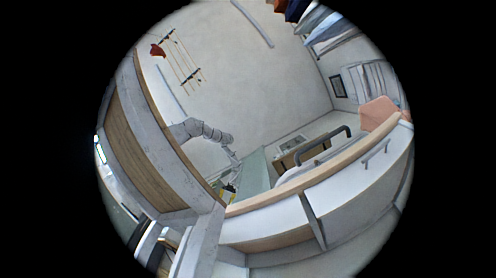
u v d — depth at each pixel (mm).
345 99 1351
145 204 239
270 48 1417
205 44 1345
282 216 270
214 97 1780
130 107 104
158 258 694
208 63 1513
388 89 513
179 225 233
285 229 232
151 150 135
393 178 201
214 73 1599
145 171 202
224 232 312
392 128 212
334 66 1137
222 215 217
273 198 318
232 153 936
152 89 1608
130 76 94
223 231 318
